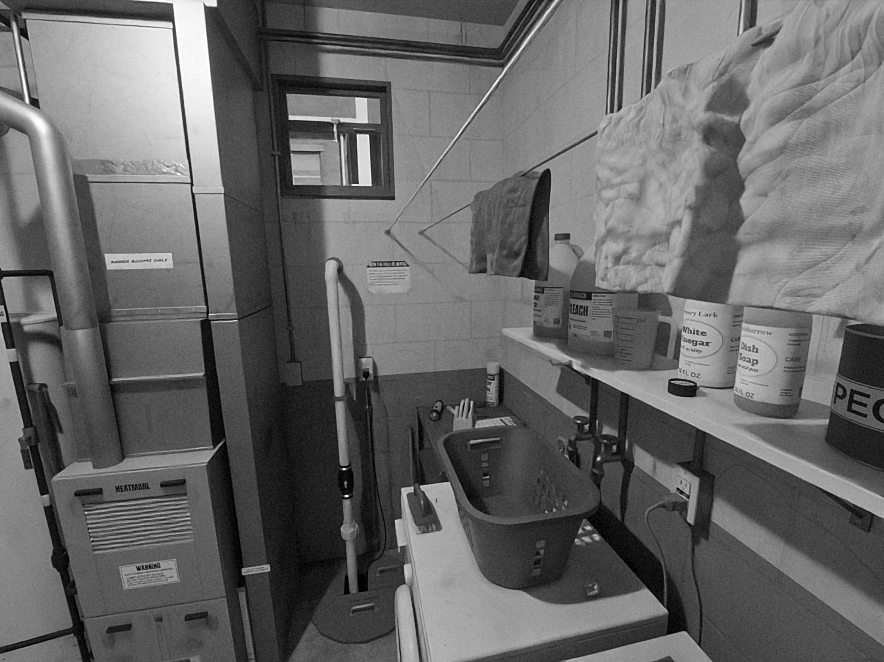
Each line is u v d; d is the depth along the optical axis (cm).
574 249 111.1
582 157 124.3
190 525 124.7
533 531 80.5
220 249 120.6
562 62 132.6
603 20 109.6
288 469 187.9
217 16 115.3
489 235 82.1
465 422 149.2
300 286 184.0
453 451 116.8
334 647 162.0
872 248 20.8
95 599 122.2
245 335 132.5
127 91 116.4
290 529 184.3
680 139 33.2
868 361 39.0
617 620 78.4
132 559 122.3
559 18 132.7
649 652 71.6
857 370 40.2
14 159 152.9
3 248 157.4
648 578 103.9
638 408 104.7
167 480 120.2
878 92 20.5
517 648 73.4
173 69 117.8
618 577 89.3
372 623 171.0
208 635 132.2
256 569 141.7
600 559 94.9
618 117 41.7
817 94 23.4
